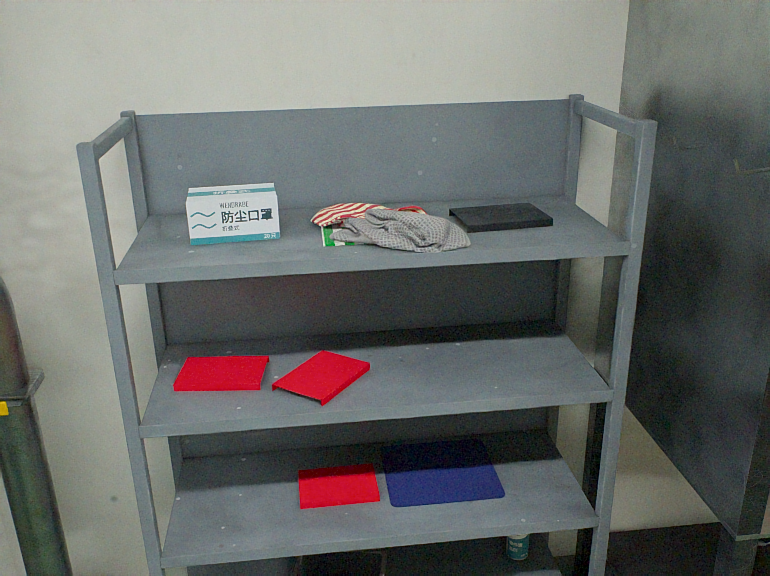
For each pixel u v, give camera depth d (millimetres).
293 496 1920
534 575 2126
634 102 1780
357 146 1822
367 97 1803
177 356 1893
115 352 1511
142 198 1791
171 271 1462
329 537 1774
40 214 1817
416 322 2016
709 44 1447
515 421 2171
